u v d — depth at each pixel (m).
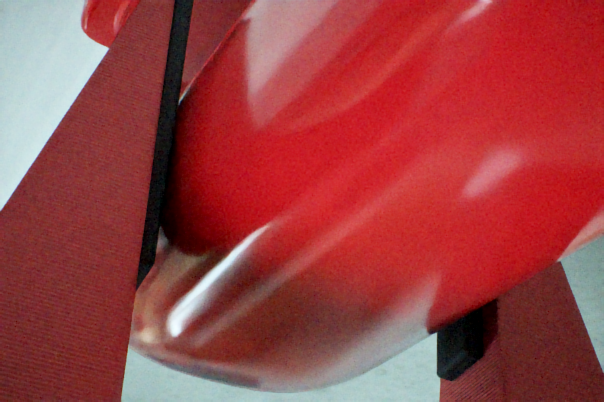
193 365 0.126
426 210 0.090
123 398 0.395
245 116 0.098
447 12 0.074
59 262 0.100
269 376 0.124
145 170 0.109
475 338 0.118
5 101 0.207
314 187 0.092
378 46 0.080
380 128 0.084
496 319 0.117
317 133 0.089
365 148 0.086
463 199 0.087
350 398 0.374
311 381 0.125
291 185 0.094
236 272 0.106
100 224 0.104
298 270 0.102
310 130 0.089
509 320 0.118
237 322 0.113
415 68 0.078
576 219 0.089
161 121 0.115
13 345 0.094
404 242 0.094
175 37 0.120
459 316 0.110
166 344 0.123
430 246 0.094
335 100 0.086
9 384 0.092
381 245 0.095
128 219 0.105
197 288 0.112
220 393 0.381
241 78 0.100
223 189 0.102
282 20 0.094
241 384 0.130
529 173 0.083
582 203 0.086
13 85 0.203
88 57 0.193
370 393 0.368
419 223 0.091
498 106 0.077
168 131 0.114
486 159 0.082
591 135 0.078
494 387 0.114
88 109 0.110
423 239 0.093
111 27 0.178
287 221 0.097
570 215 0.088
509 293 0.120
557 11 0.069
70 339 0.097
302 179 0.092
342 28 0.084
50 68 0.197
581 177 0.083
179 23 0.121
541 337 0.118
